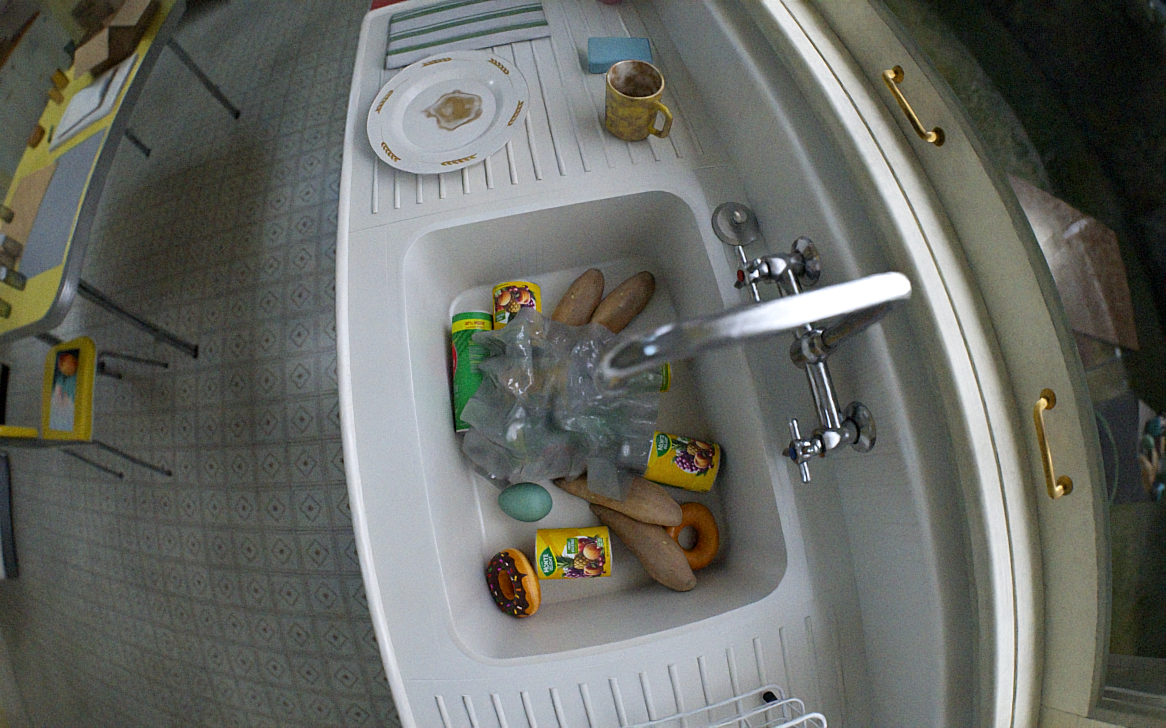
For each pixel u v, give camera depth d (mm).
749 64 543
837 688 359
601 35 773
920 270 364
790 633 401
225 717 838
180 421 1329
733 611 420
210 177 1786
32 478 1104
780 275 488
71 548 1009
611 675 392
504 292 699
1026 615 213
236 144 1860
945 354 333
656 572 523
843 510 460
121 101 1014
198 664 924
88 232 871
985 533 262
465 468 647
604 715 369
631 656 402
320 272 1580
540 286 781
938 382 341
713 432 653
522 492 600
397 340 555
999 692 181
